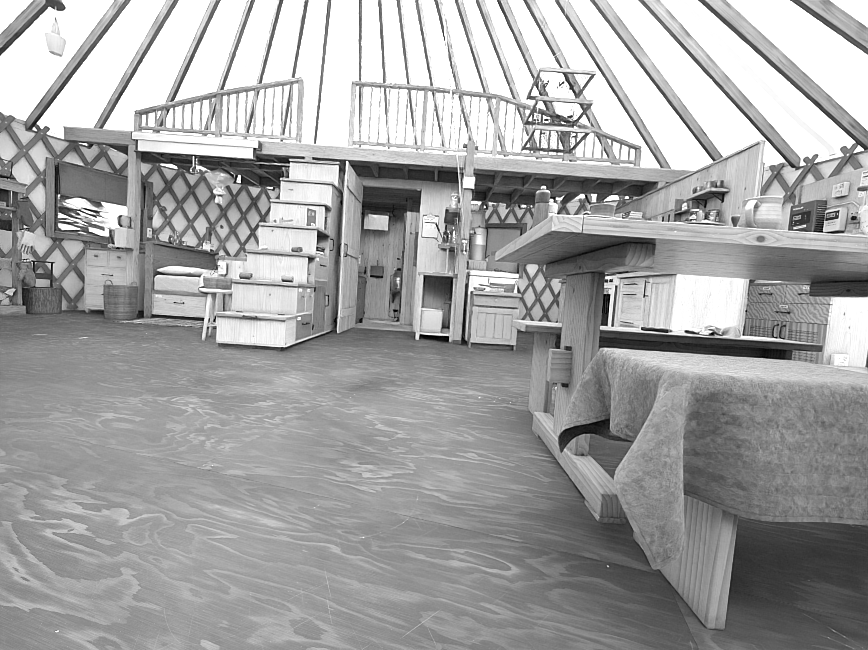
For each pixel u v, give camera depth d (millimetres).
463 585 724
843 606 737
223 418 1506
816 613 715
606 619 668
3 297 4070
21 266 4062
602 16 3448
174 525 840
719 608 658
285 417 1566
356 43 4394
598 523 961
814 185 3823
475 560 795
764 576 807
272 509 924
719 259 1113
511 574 762
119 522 837
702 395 617
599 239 916
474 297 4019
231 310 3513
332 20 4142
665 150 4724
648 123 4451
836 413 614
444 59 4477
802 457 614
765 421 609
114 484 985
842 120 3414
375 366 2738
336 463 1188
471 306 4120
